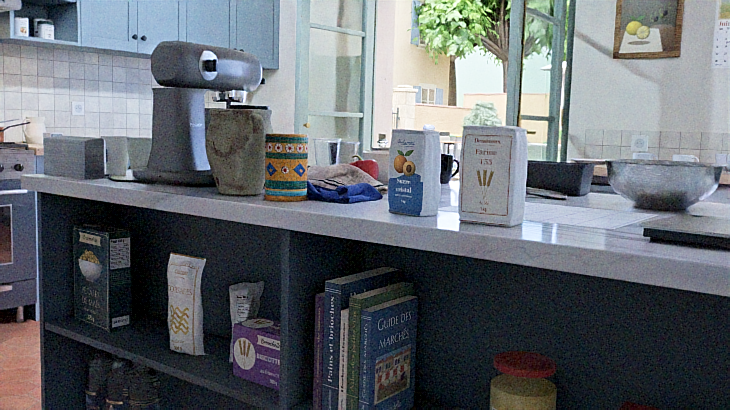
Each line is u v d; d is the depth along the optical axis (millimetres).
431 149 1269
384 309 1334
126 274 1907
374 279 1427
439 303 1466
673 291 1188
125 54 4470
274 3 5217
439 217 1275
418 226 1161
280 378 1424
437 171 1286
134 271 2093
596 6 3877
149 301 2060
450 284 1447
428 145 1265
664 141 3712
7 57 4023
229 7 4883
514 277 1361
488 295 1397
